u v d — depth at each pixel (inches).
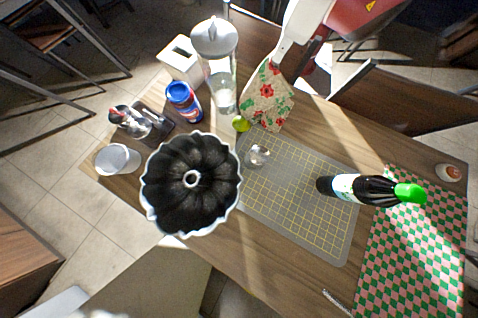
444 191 14.48
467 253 35.01
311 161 15.39
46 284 34.21
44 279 33.05
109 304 12.34
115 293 13.30
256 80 11.11
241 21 16.45
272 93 11.49
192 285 18.45
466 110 12.69
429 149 15.95
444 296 11.82
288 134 16.48
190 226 11.46
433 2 68.24
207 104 17.71
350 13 15.08
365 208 14.04
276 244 13.07
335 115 17.27
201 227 10.94
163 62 15.59
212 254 12.82
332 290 12.04
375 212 13.89
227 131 16.58
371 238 13.20
